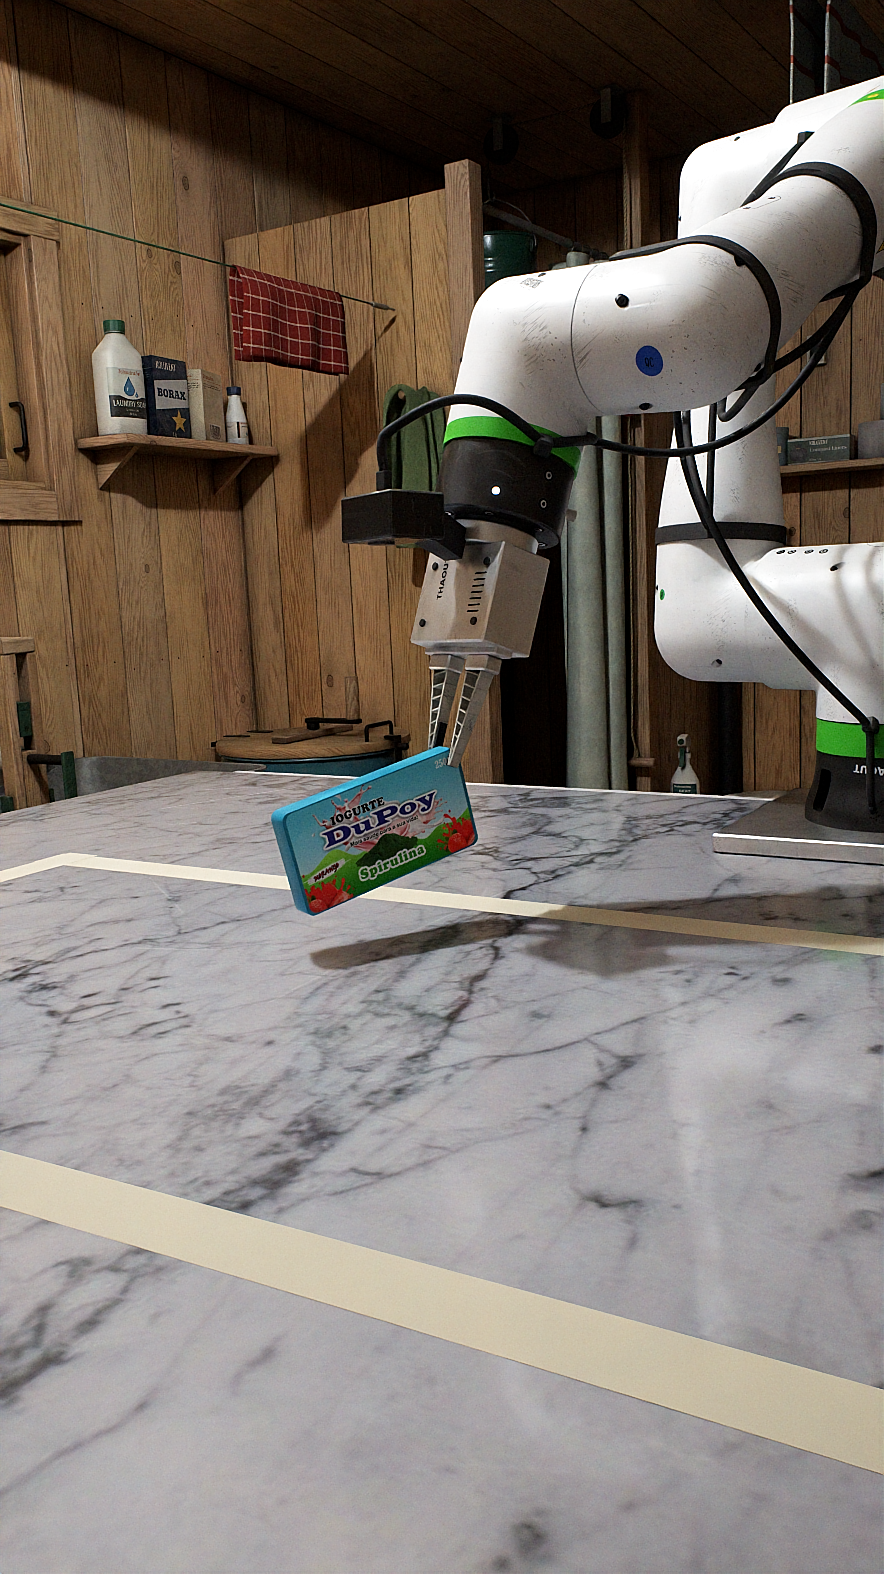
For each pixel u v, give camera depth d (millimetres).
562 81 3155
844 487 3654
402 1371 424
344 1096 650
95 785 2685
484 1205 532
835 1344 428
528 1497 364
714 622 1225
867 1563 336
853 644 1128
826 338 1008
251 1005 797
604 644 3353
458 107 3295
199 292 3005
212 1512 364
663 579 1269
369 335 2880
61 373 2657
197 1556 348
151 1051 726
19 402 2614
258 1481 376
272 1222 525
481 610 912
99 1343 448
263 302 2412
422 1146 589
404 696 2986
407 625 2950
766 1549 342
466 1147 586
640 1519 354
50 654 2684
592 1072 666
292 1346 440
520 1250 495
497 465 913
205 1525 359
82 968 893
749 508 1224
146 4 2647
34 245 2586
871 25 2922
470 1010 770
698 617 1236
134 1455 389
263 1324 454
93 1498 372
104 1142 609
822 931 900
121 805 1565
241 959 896
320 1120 623
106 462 2745
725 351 835
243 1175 569
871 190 970
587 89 3215
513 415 896
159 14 2695
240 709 3193
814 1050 683
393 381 2866
